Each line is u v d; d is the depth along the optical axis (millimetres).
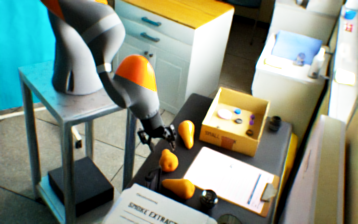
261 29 5021
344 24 2415
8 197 2392
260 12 4982
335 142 1129
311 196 943
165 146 1586
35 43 2362
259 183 1478
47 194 2250
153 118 1346
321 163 1045
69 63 1720
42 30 2335
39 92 1760
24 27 2282
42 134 2883
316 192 956
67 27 1644
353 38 2265
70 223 1999
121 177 2632
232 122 1771
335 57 2037
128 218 928
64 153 1734
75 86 1758
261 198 1409
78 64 1723
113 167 2698
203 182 1444
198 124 1735
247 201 1396
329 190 967
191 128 1613
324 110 2023
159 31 3008
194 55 2974
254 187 1457
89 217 2156
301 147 2601
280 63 2313
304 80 2213
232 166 1535
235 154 1601
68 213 1949
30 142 2126
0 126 2898
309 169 1106
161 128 1387
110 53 1237
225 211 1285
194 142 1630
